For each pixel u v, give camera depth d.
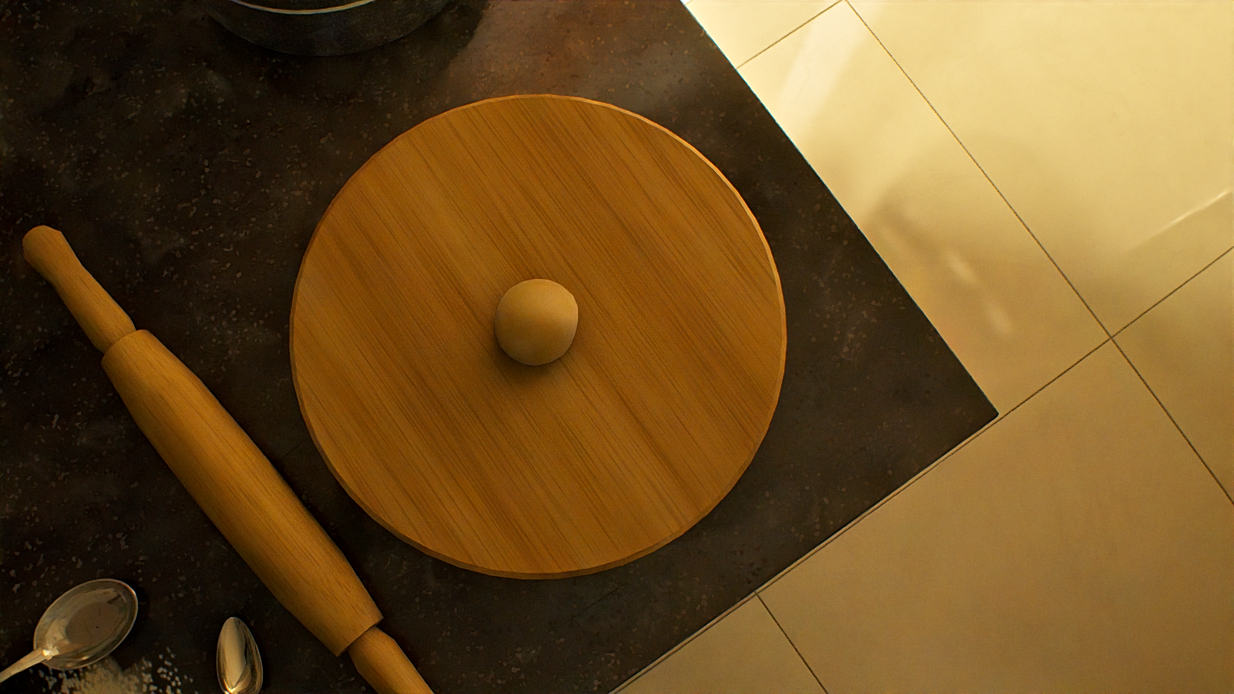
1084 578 1.388
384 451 0.534
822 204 0.579
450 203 0.548
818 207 0.579
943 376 0.565
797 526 0.558
